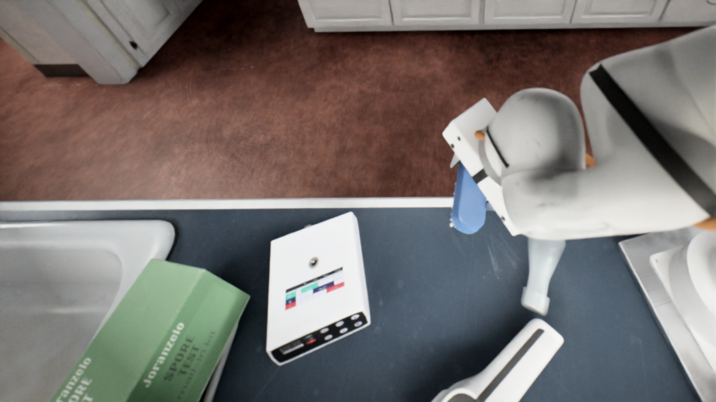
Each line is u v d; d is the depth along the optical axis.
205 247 0.579
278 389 0.453
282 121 1.733
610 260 0.554
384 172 1.525
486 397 0.404
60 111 1.804
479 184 0.408
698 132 0.234
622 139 0.245
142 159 1.592
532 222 0.275
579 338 0.485
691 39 0.252
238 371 0.466
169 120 1.750
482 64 1.998
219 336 0.466
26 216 0.621
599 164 0.253
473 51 2.079
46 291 0.660
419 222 0.602
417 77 1.934
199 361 0.438
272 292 0.488
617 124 0.252
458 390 0.406
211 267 0.557
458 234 0.586
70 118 1.770
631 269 0.535
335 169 1.539
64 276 0.633
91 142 1.664
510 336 0.487
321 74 1.963
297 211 0.619
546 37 2.160
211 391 0.445
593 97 0.279
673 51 0.254
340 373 0.463
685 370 0.450
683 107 0.235
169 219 0.613
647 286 0.515
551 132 0.299
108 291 0.659
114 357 0.390
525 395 0.444
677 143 0.229
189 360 0.426
